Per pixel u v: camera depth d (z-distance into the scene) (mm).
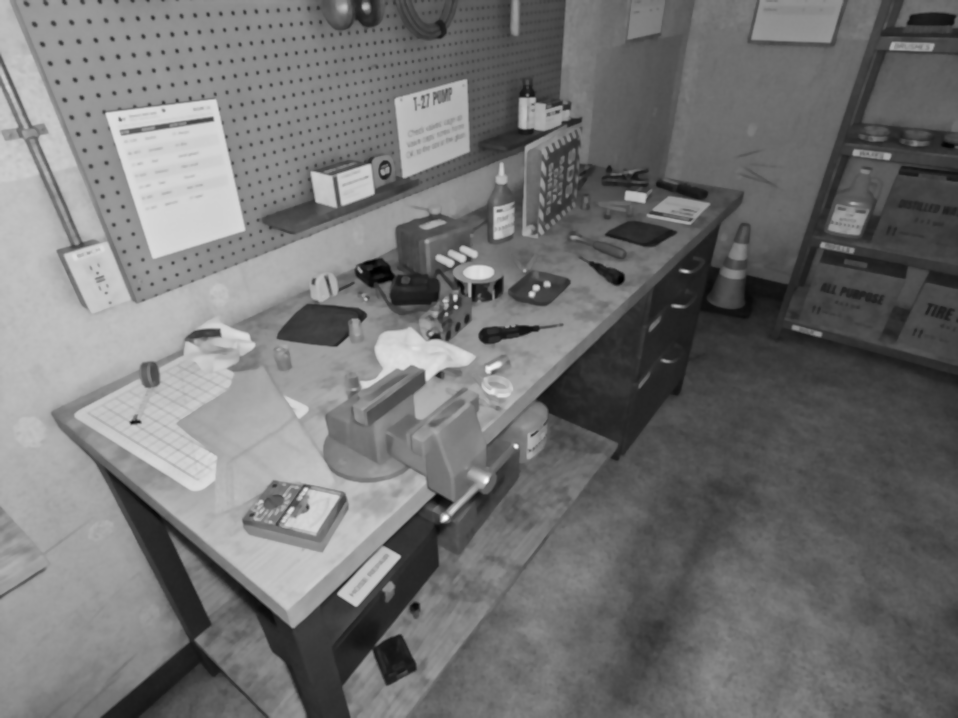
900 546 1866
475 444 828
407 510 879
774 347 2843
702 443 2276
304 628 848
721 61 2887
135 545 1298
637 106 2706
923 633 1625
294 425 996
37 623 1176
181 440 982
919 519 1955
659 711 1460
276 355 1130
